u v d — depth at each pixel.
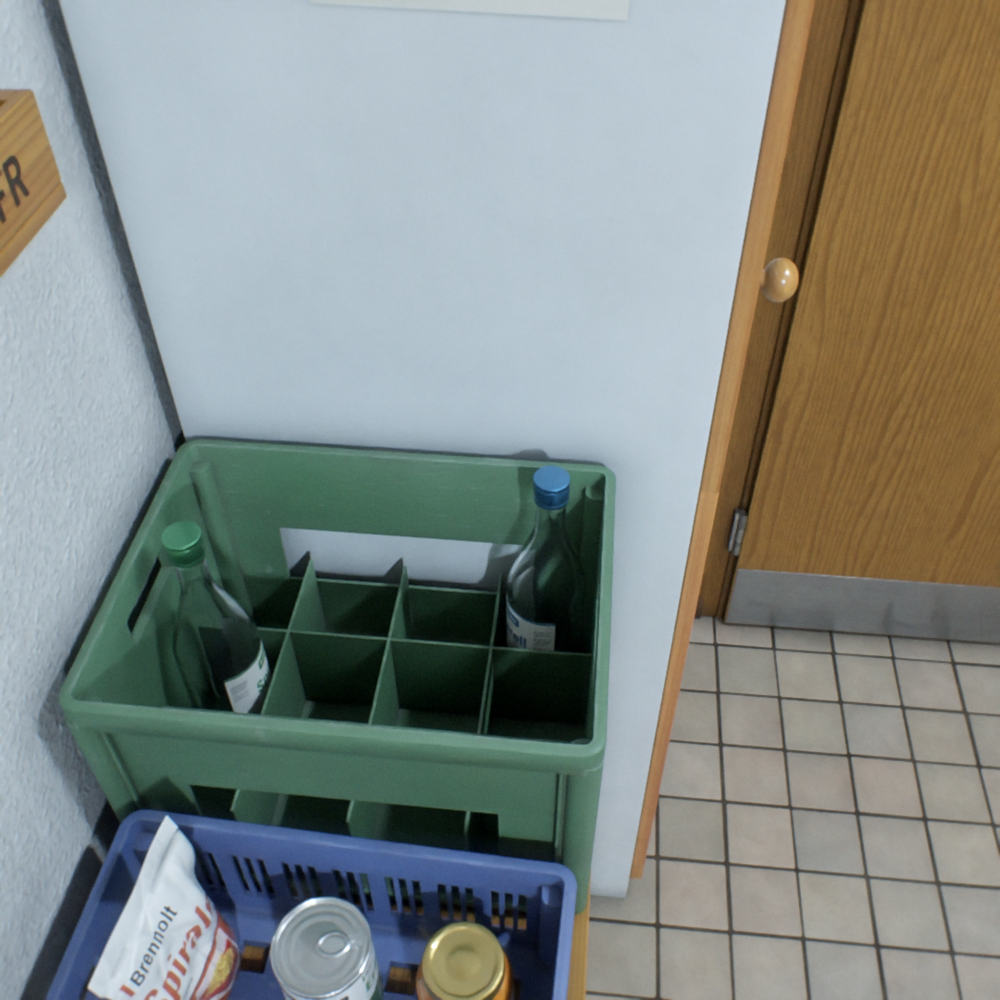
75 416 0.792
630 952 1.493
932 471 1.608
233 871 0.853
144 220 0.811
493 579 1.069
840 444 1.590
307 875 0.838
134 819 0.810
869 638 1.898
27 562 0.737
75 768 0.831
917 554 1.738
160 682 0.915
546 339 0.851
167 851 0.741
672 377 0.865
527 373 0.878
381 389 0.907
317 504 0.985
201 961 0.771
